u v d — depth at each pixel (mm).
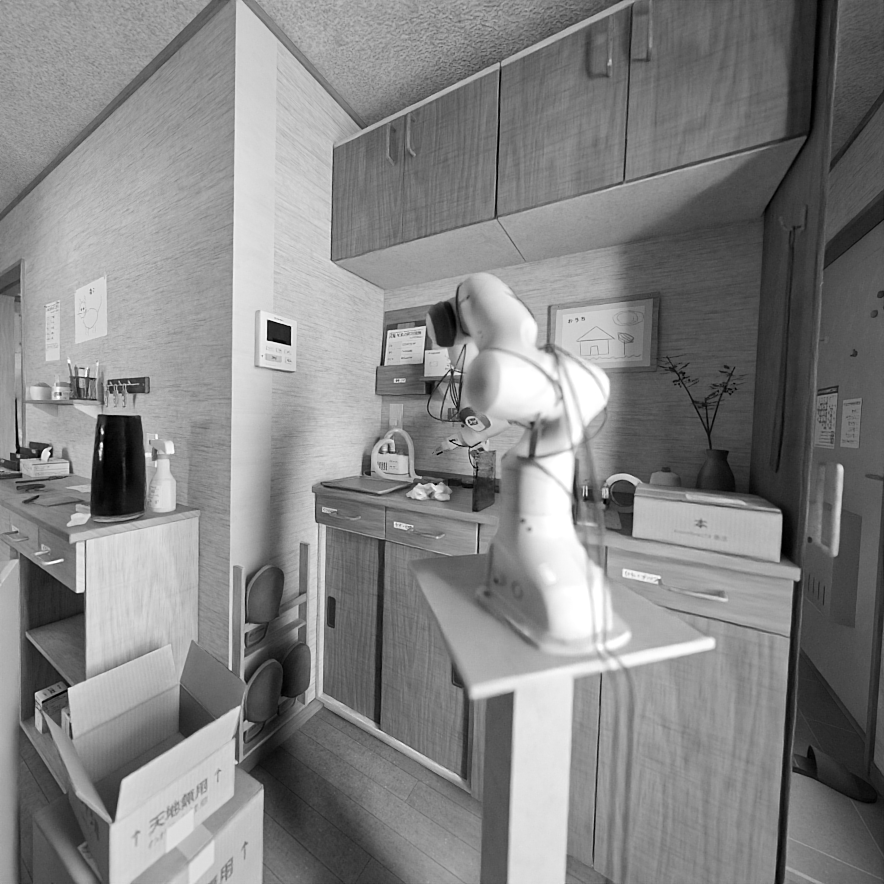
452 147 1079
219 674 904
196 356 1130
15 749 810
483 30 1102
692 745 758
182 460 1181
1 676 714
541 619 448
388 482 1402
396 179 1182
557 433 534
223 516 1066
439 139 1100
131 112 1334
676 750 772
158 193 1239
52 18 1104
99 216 1492
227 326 1044
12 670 787
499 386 470
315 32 1122
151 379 1282
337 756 1190
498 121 1017
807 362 681
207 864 737
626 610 518
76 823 762
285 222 1169
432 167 1114
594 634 403
